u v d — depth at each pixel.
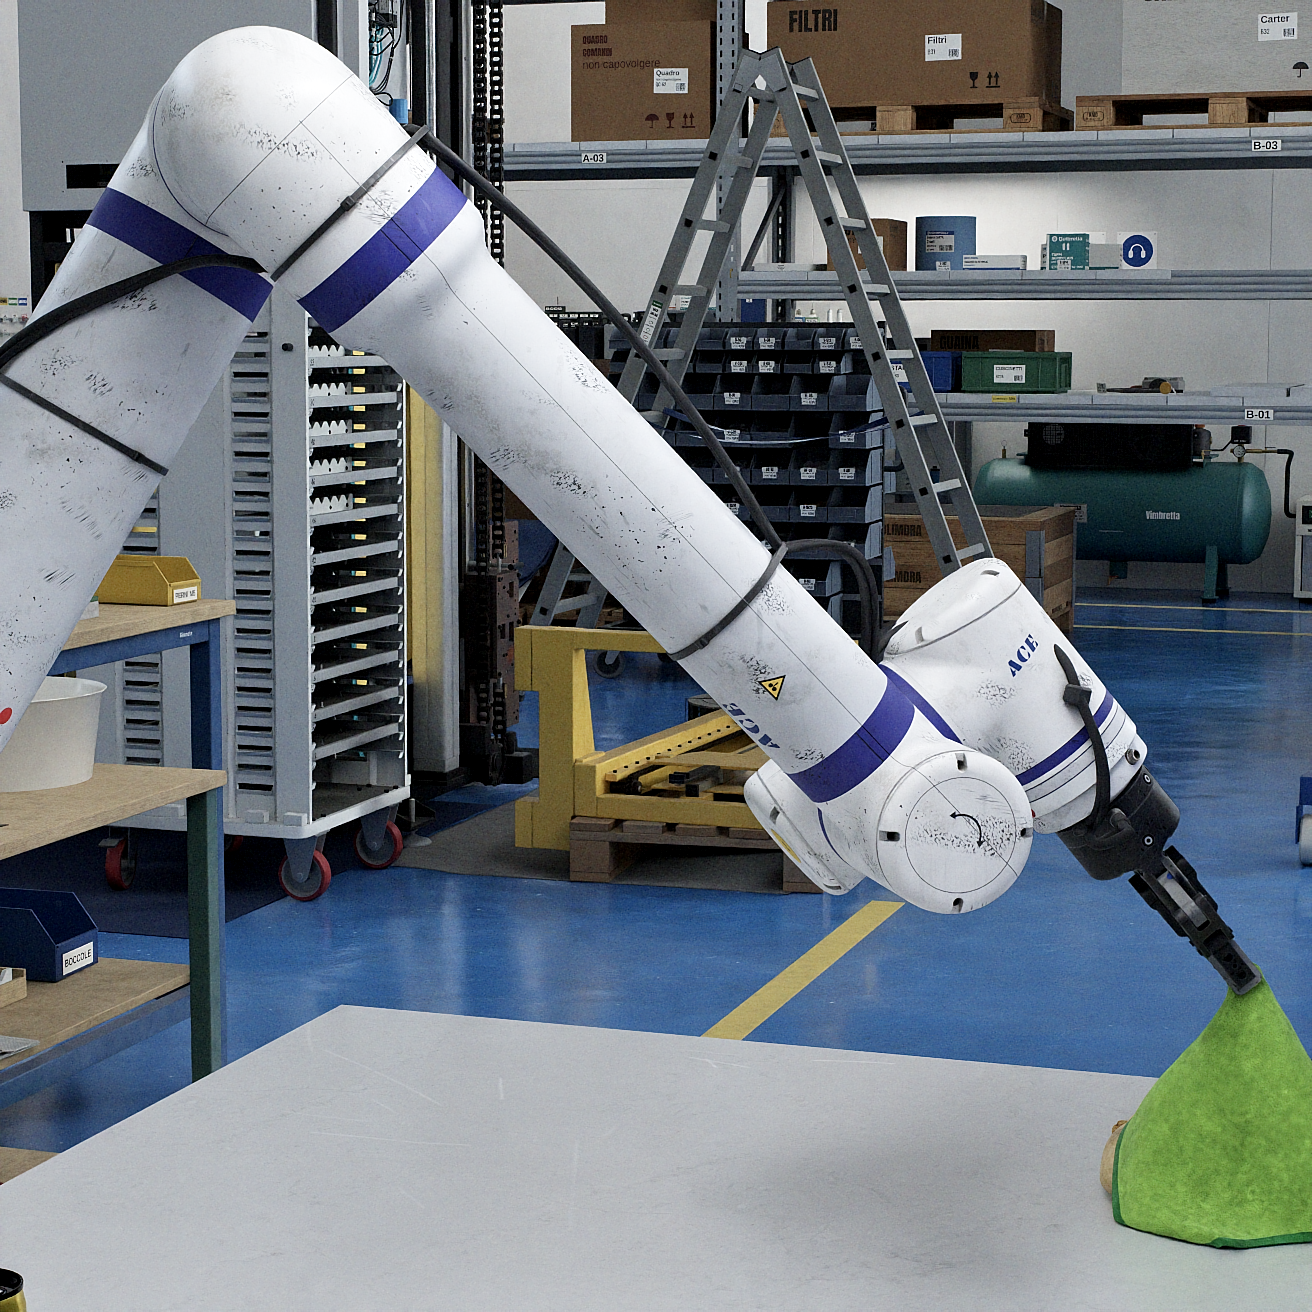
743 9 11.919
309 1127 2.128
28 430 1.637
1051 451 13.671
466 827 7.331
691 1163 2.038
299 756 6.296
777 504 10.400
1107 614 12.787
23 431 1.637
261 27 1.555
